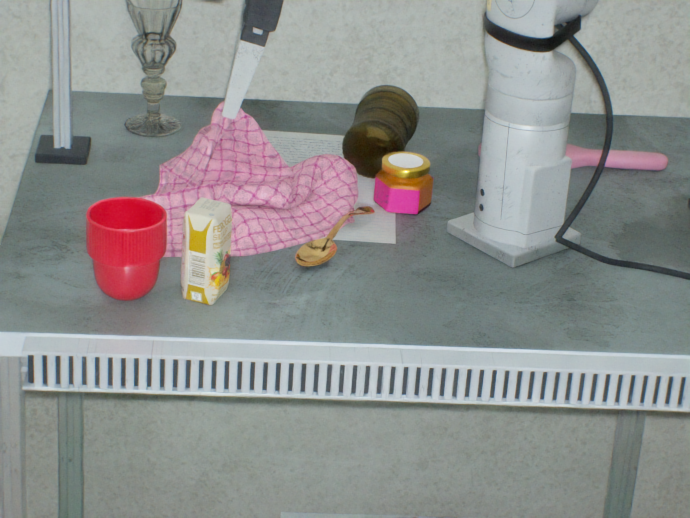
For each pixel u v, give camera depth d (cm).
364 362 169.2
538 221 189.4
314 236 191.5
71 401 243.4
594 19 232.0
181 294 178.5
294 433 260.3
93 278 180.4
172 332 171.3
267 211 192.1
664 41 233.7
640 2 231.1
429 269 187.1
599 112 238.1
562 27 179.9
